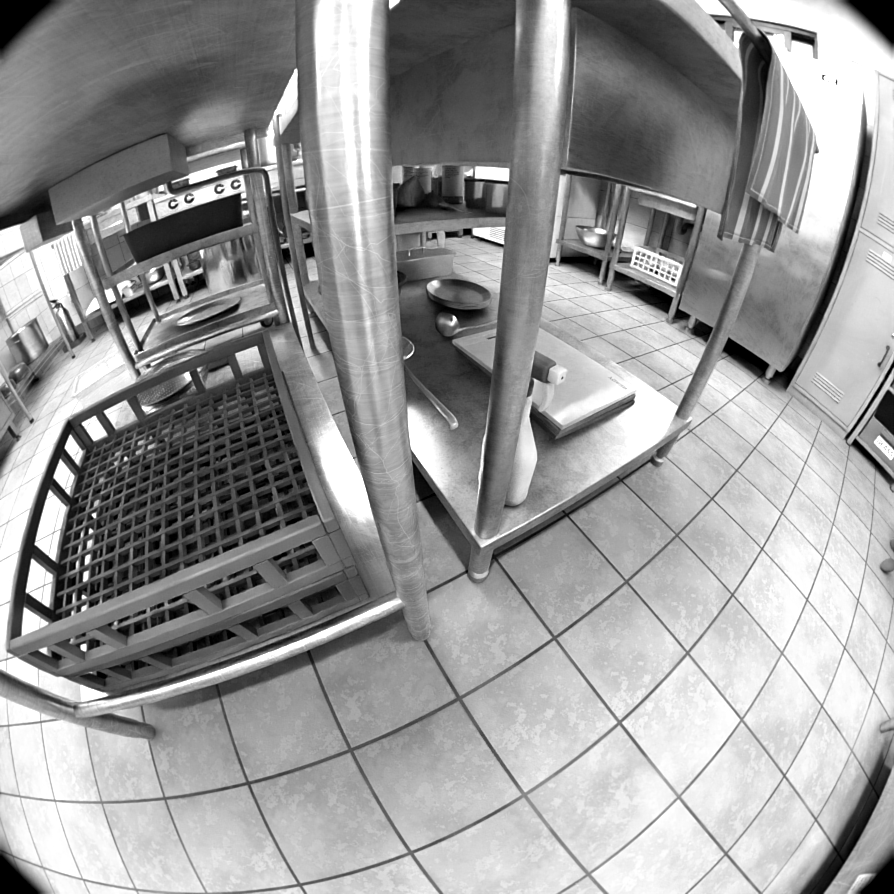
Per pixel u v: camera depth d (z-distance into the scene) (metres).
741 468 0.842
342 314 0.146
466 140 0.318
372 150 0.100
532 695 0.481
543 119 0.156
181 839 0.218
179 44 0.110
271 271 0.955
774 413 1.061
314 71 0.070
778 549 0.637
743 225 0.229
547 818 0.327
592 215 2.112
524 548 0.686
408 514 0.268
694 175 0.300
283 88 0.369
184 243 0.826
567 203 1.866
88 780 0.217
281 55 0.229
